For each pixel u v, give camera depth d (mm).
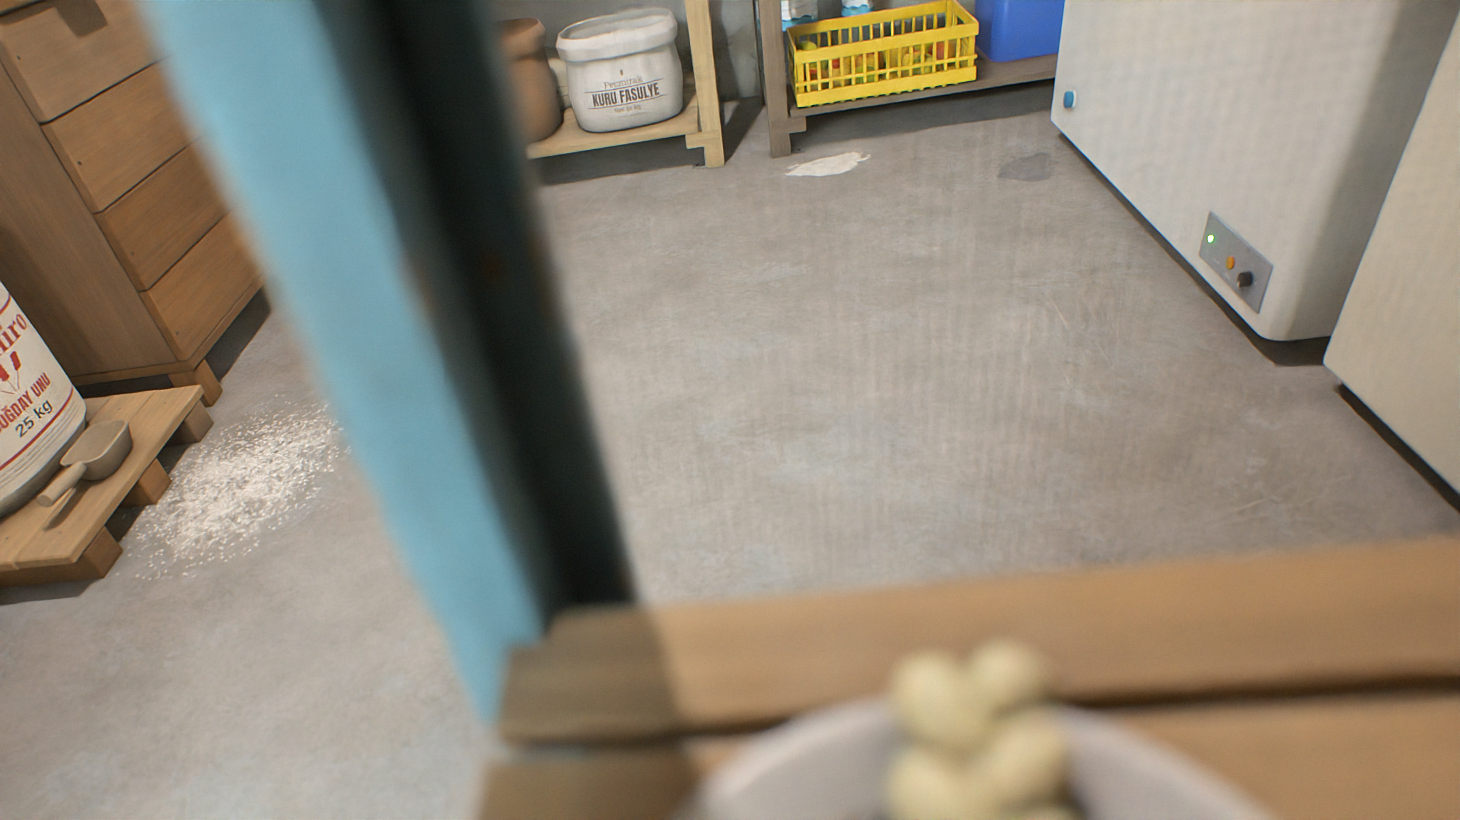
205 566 1426
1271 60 1239
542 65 2359
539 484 329
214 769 1103
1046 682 223
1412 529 1068
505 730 296
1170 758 225
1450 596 271
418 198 237
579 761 280
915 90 2241
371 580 1329
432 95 239
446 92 238
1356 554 289
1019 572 1125
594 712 294
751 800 239
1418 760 234
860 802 239
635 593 371
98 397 1786
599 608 372
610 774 275
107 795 1099
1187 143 1492
